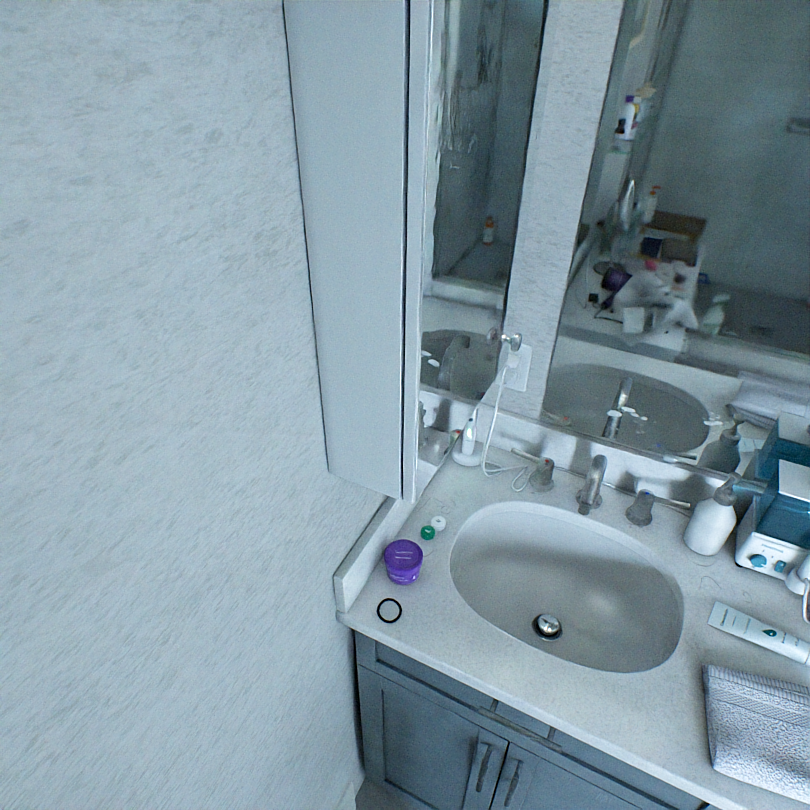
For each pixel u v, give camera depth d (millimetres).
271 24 487
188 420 536
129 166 405
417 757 1304
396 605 1030
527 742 1014
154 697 613
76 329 405
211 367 544
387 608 1026
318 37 492
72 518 449
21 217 349
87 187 382
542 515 1239
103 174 389
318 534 870
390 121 504
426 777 1346
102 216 398
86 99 364
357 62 488
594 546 1220
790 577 1017
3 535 400
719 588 1057
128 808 629
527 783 1103
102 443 454
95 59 362
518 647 968
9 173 336
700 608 1025
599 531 1191
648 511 1157
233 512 647
